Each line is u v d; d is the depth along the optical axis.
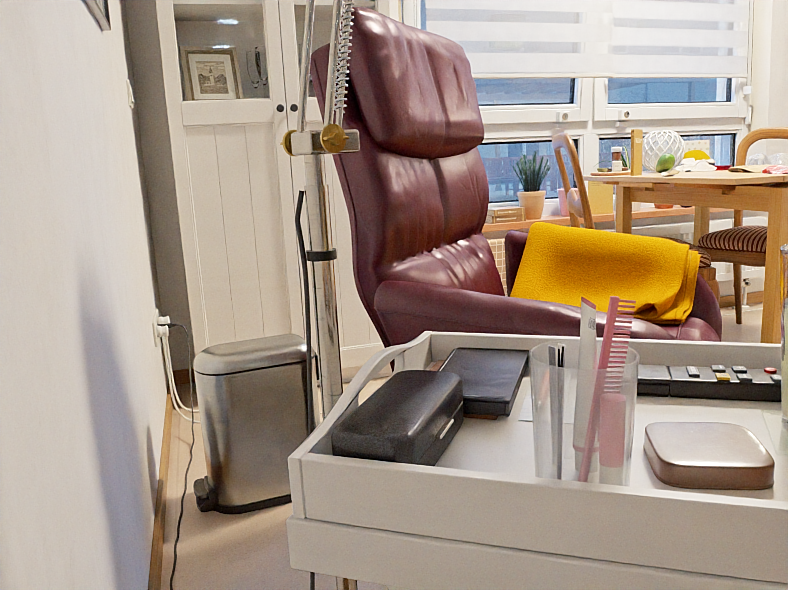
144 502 1.350
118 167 1.579
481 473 0.417
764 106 3.285
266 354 1.579
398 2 2.664
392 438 0.447
